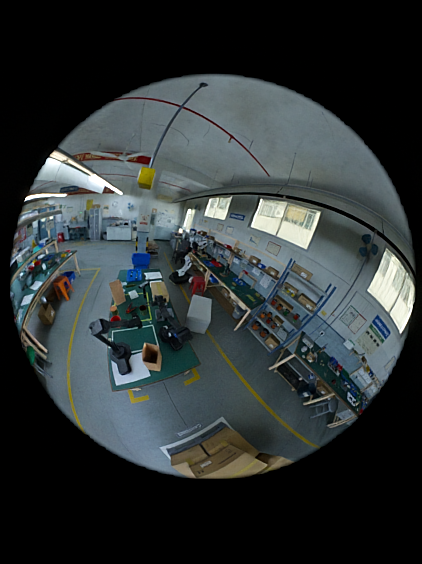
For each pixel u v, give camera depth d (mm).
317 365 771
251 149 893
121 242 4193
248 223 2409
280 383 1071
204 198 3947
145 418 362
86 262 1993
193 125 546
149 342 748
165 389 792
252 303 1845
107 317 1247
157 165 1565
